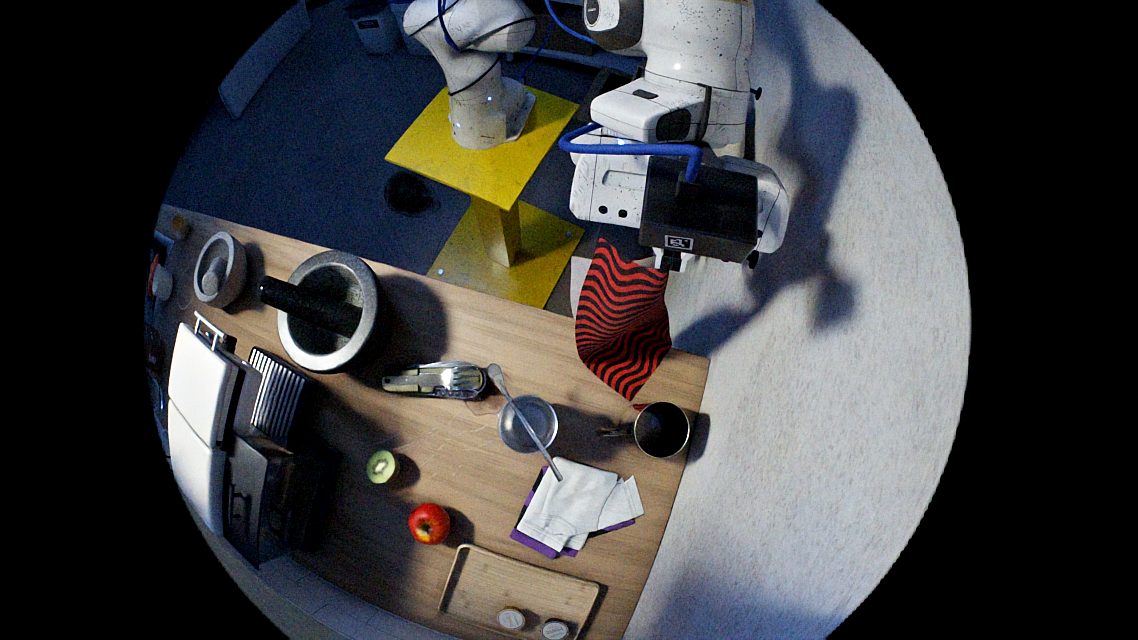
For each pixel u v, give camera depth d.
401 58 1.934
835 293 0.355
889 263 0.265
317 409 0.640
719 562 0.408
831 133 0.390
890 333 0.251
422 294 0.694
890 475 0.199
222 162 1.769
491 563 0.594
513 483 0.631
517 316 0.692
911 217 0.229
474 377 0.631
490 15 0.519
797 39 0.478
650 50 0.273
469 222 1.683
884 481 0.203
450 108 0.835
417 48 1.874
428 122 0.900
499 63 0.696
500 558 0.583
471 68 0.664
